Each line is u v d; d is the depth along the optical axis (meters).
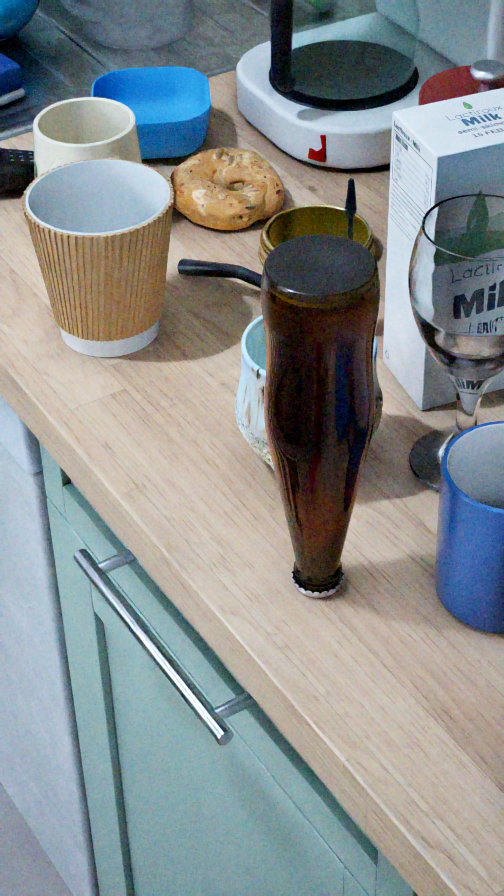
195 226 1.278
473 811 0.837
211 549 0.992
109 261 1.080
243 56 1.413
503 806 0.839
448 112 1.008
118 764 1.442
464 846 0.820
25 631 1.507
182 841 1.357
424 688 0.902
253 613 0.950
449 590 0.932
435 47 1.400
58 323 1.146
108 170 1.143
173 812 1.349
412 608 0.950
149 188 1.136
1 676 1.662
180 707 1.206
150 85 1.399
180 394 1.112
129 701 1.344
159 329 1.171
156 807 1.388
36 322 1.181
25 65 1.507
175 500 1.028
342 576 0.962
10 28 1.515
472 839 0.824
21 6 1.501
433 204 0.989
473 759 0.863
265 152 1.365
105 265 1.083
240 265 1.234
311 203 1.301
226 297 1.201
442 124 0.997
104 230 1.169
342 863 1.035
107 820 1.520
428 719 0.885
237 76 1.390
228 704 1.038
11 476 1.357
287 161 1.353
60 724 1.518
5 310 1.194
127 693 1.341
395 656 0.921
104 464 1.056
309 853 1.078
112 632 1.288
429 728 0.880
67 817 1.632
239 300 1.198
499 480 0.954
